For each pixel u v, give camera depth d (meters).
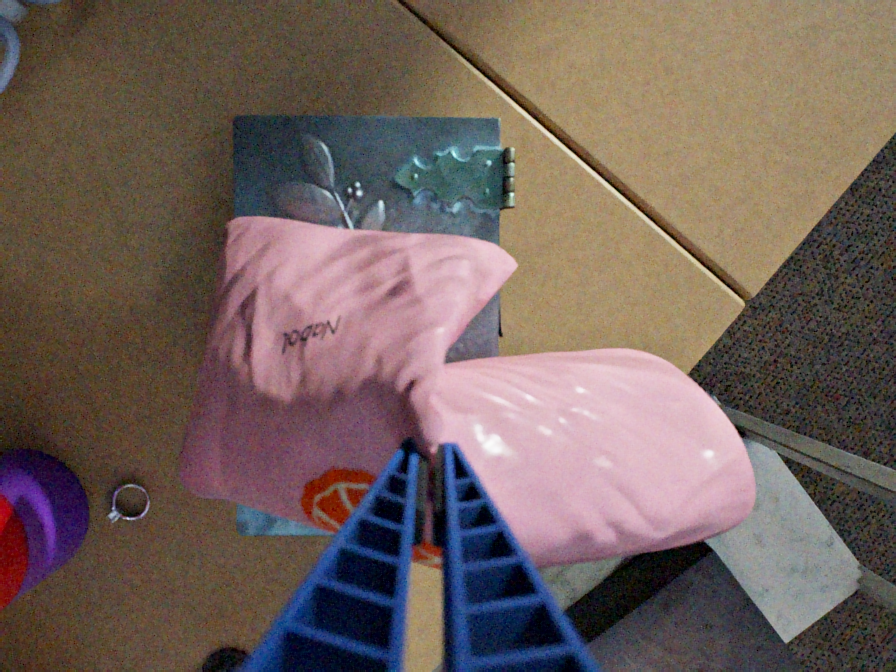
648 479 0.183
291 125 0.266
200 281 0.338
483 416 0.167
